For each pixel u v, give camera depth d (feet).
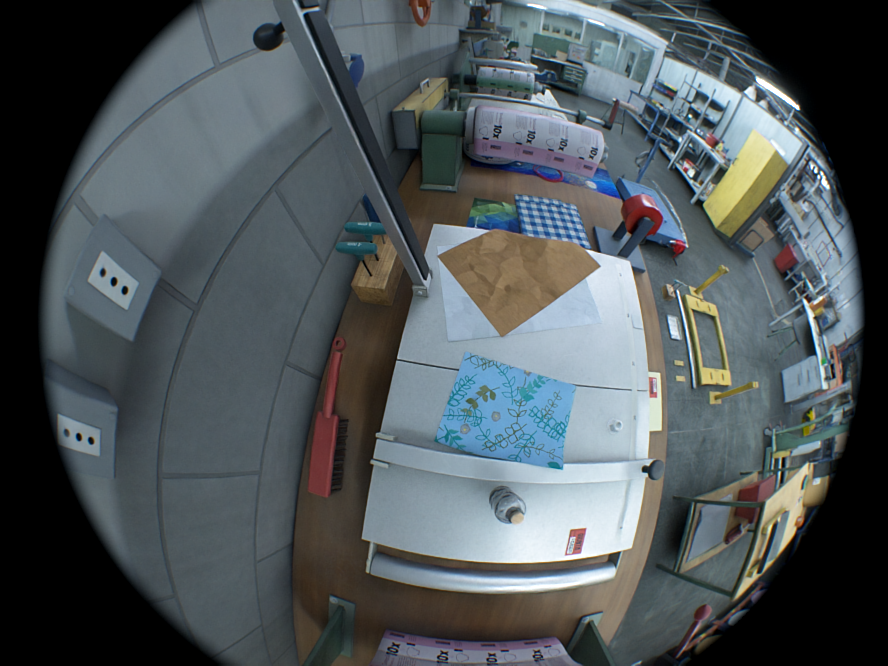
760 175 3.045
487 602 0.915
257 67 0.418
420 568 0.853
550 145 1.717
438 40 2.079
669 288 5.005
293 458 1.260
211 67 0.234
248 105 0.504
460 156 2.339
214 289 0.671
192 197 0.461
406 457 1.005
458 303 1.406
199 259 0.571
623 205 1.597
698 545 1.919
